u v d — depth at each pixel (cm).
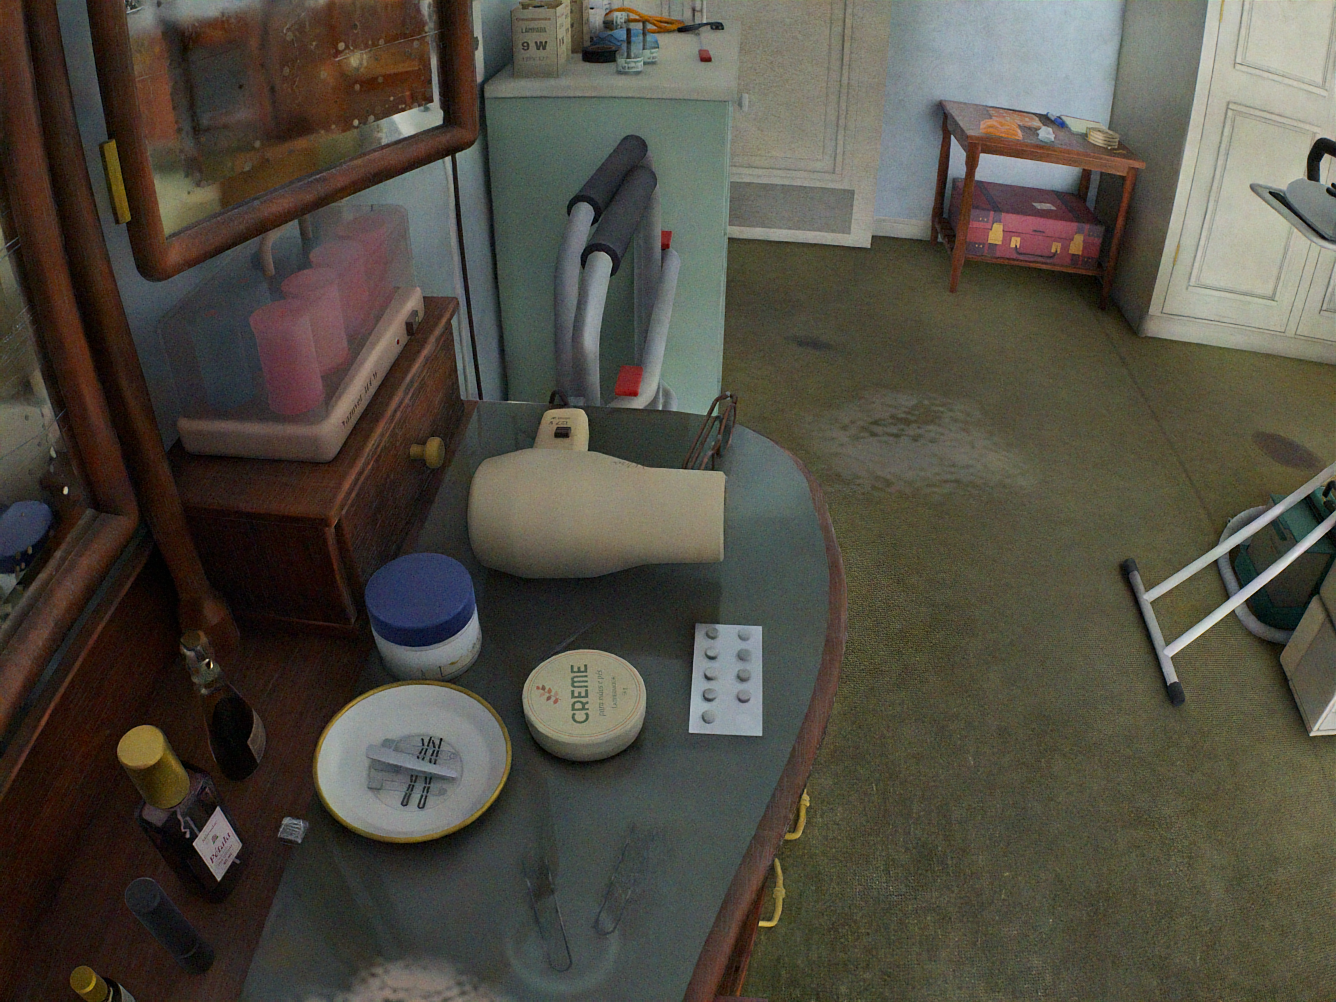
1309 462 203.3
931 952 112.3
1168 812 126.5
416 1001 38.7
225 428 54.4
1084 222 259.1
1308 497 155.5
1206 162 216.7
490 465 60.1
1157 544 179.2
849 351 242.9
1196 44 200.2
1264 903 109.8
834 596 62.1
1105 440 210.5
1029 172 287.5
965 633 161.3
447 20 55.6
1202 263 235.2
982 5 255.5
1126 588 168.9
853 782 136.7
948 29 262.5
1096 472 200.0
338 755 49.4
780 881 95.2
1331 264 225.4
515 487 58.1
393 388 62.5
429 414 69.4
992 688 150.6
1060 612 164.5
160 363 57.4
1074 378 234.0
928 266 289.5
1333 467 136.1
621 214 90.9
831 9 251.6
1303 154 207.3
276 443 54.6
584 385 83.7
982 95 274.2
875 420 216.5
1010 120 255.5
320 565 54.7
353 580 57.2
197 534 54.6
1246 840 119.7
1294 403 227.5
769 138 279.3
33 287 37.2
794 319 257.2
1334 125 199.4
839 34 256.1
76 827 44.0
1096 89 265.1
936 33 264.0
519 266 140.9
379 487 59.9
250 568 55.8
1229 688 146.0
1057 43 258.3
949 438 210.5
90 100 45.0
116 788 48.1
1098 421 217.2
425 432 68.8
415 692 52.8
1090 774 134.4
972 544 180.8
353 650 58.2
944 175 287.1
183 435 55.1
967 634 161.1
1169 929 109.7
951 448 207.2
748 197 293.0
